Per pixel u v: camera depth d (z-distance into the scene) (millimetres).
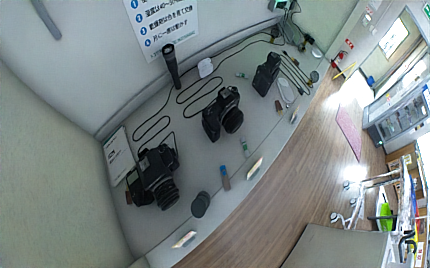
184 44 380
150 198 271
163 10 256
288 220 1035
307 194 1123
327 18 471
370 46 1092
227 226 1030
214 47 471
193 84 431
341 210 1011
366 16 921
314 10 519
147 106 396
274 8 479
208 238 986
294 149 1314
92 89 234
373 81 1884
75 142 213
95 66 211
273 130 380
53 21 80
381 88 1670
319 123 1461
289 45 568
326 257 524
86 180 210
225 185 309
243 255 929
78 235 120
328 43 541
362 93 1874
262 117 395
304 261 676
